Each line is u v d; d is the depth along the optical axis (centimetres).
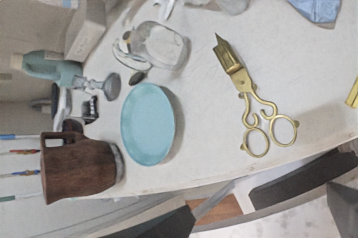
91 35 44.4
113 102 40.1
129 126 33.7
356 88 10.8
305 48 14.8
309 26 14.1
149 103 30.4
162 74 29.0
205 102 23.6
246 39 19.3
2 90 69.0
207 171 23.4
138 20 34.1
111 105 40.7
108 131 41.8
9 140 74.1
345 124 12.4
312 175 59.3
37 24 48.3
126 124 33.6
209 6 22.6
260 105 18.6
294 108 16.0
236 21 20.0
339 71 12.5
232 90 20.9
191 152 25.2
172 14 27.5
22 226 62.0
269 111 17.9
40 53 46.7
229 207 111.2
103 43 45.4
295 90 15.9
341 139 13.1
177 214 6.2
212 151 22.9
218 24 21.8
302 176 62.3
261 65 18.3
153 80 30.5
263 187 76.1
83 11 47.8
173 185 27.9
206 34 23.2
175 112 27.2
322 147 14.6
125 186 37.2
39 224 69.5
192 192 132.4
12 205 62.7
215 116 22.6
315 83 14.4
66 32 53.5
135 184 34.6
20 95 80.9
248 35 19.1
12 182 67.7
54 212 79.2
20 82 71.6
